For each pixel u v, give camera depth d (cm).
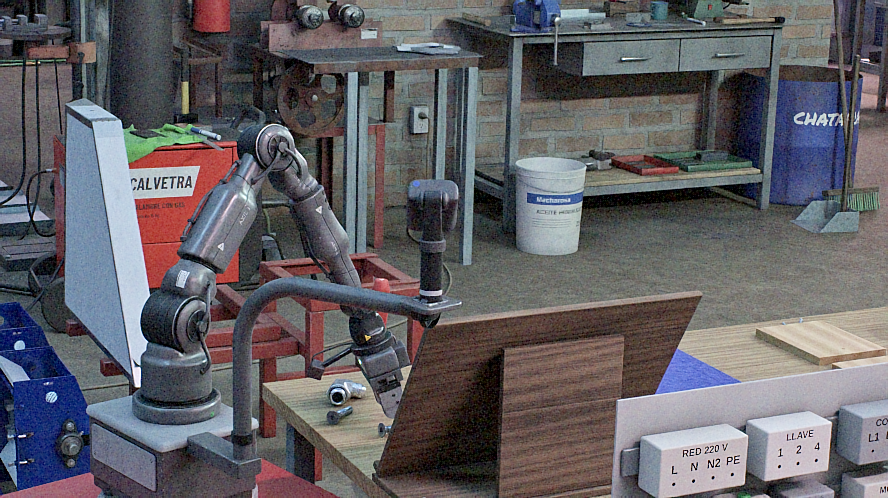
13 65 1178.2
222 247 249.2
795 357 321.9
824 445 225.8
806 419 226.2
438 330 234.3
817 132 803.2
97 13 700.4
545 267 687.6
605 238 738.3
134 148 578.8
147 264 591.8
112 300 428.7
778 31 779.0
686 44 758.9
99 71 706.4
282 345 455.0
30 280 602.7
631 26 752.6
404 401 243.1
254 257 605.1
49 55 657.0
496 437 258.3
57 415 429.0
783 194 812.5
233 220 250.4
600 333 249.1
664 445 215.3
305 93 668.9
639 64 750.7
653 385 264.2
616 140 824.3
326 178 758.7
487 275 673.1
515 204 740.0
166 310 243.8
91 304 449.3
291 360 561.7
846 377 232.1
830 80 847.0
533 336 243.5
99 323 443.1
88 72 665.8
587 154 819.5
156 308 244.8
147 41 608.9
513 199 739.0
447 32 771.8
